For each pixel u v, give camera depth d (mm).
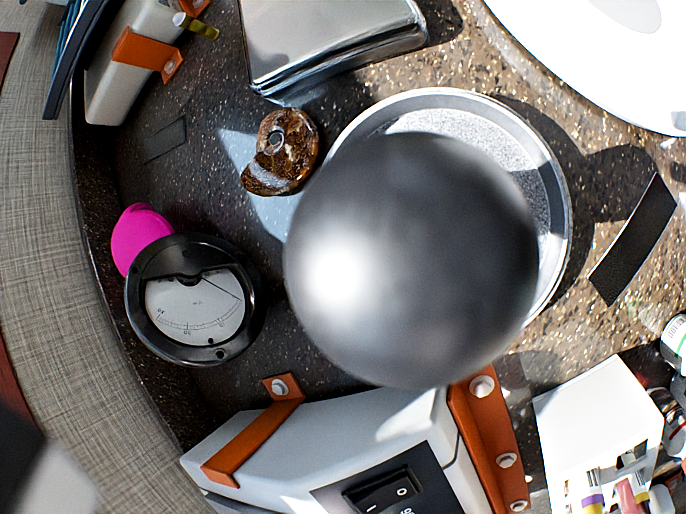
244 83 167
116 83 184
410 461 92
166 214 227
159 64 196
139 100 233
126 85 195
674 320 62
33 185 188
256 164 154
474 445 113
